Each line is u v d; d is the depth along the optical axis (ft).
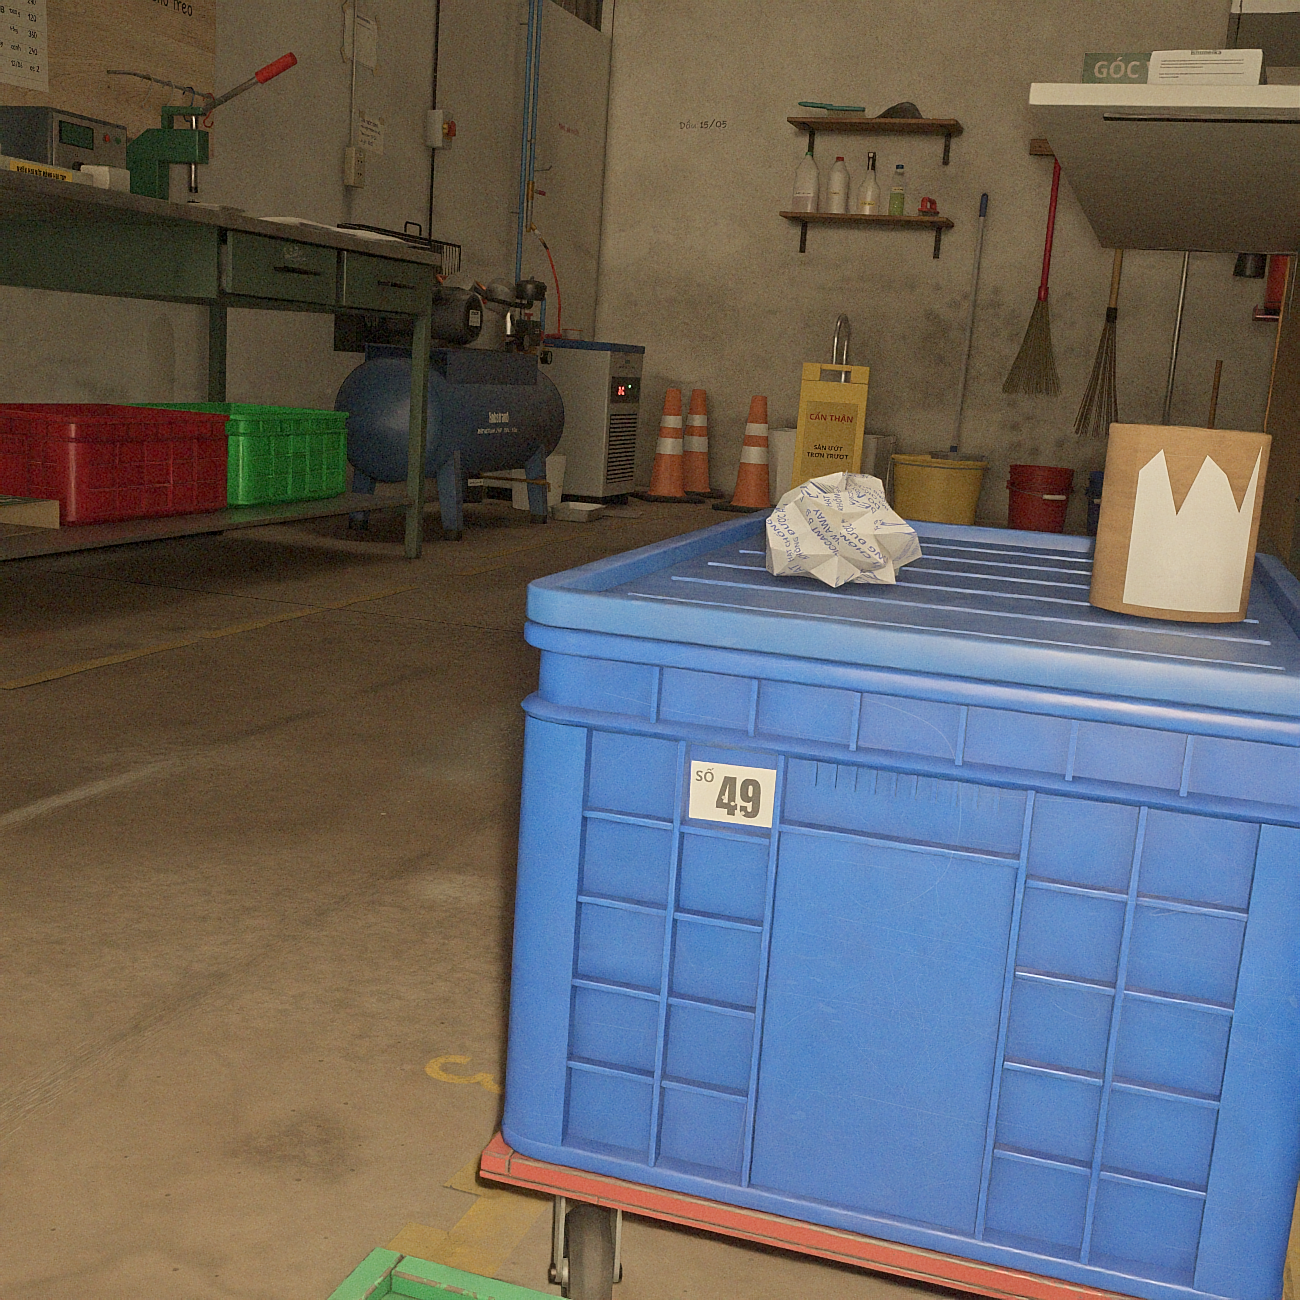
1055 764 2.395
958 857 2.445
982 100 20.723
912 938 2.503
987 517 21.562
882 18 20.981
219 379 13.889
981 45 20.622
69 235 10.692
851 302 21.718
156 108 12.765
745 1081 2.655
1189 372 20.409
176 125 13.039
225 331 13.885
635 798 2.633
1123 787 2.354
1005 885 2.443
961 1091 2.519
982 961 2.474
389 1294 2.413
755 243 22.031
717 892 2.615
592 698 2.613
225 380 13.978
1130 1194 2.481
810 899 2.545
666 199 22.361
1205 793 2.334
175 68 12.933
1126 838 2.393
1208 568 2.900
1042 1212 2.531
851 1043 2.564
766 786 2.556
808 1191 2.630
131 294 11.117
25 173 8.392
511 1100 2.788
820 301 21.861
